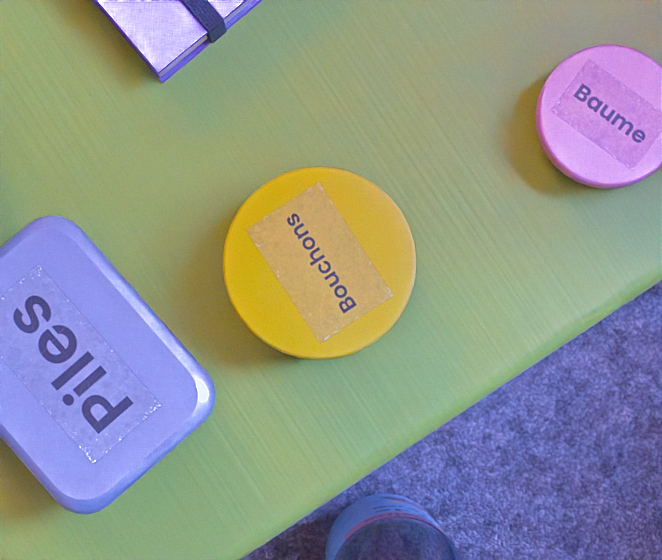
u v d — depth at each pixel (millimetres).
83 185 423
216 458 419
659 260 424
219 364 421
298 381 421
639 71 411
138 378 394
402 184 425
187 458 419
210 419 420
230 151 425
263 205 400
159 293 422
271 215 399
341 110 426
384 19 428
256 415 420
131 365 394
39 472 393
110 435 393
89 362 394
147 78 426
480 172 425
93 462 392
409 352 421
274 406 420
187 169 424
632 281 424
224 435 419
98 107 425
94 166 424
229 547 418
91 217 423
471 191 425
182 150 424
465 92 426
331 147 425
